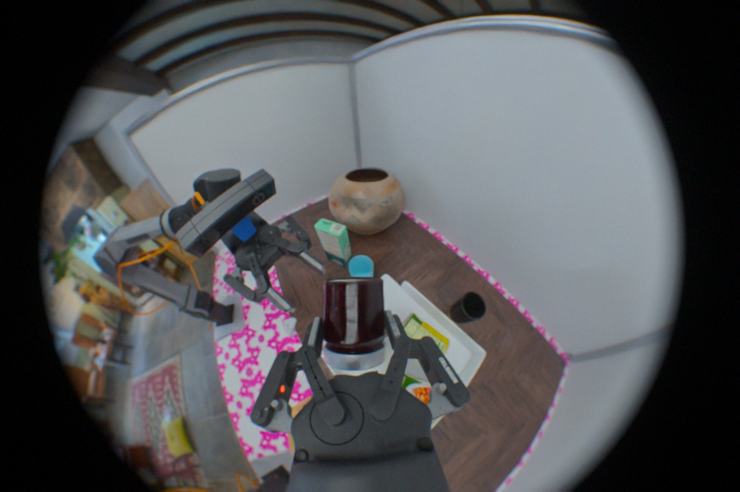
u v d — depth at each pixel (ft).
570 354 0.520
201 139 1.019
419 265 1.637
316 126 1.849
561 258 0.649
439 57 0.673
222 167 1.409
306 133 1.842
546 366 0.612
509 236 1.077
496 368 0.803
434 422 0.464
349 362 0.364
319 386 0.215
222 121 1.065
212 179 0.447
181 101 0.585
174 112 0.600
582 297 0.480
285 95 1.309
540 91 0.318
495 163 0.913
